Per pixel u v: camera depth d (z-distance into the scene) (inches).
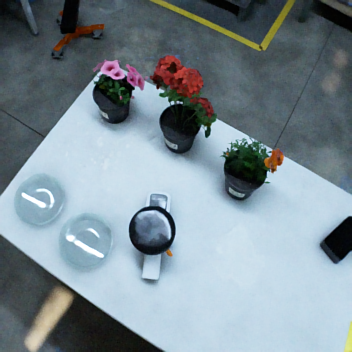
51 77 91.46
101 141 47.15
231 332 38.47
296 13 102.78
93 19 99.67
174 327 38.58
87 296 39.62
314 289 40.35
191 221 43.28
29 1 102.04
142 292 39.97
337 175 82.43
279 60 95.21
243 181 41.66
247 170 42.13
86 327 68.61
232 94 90.36
